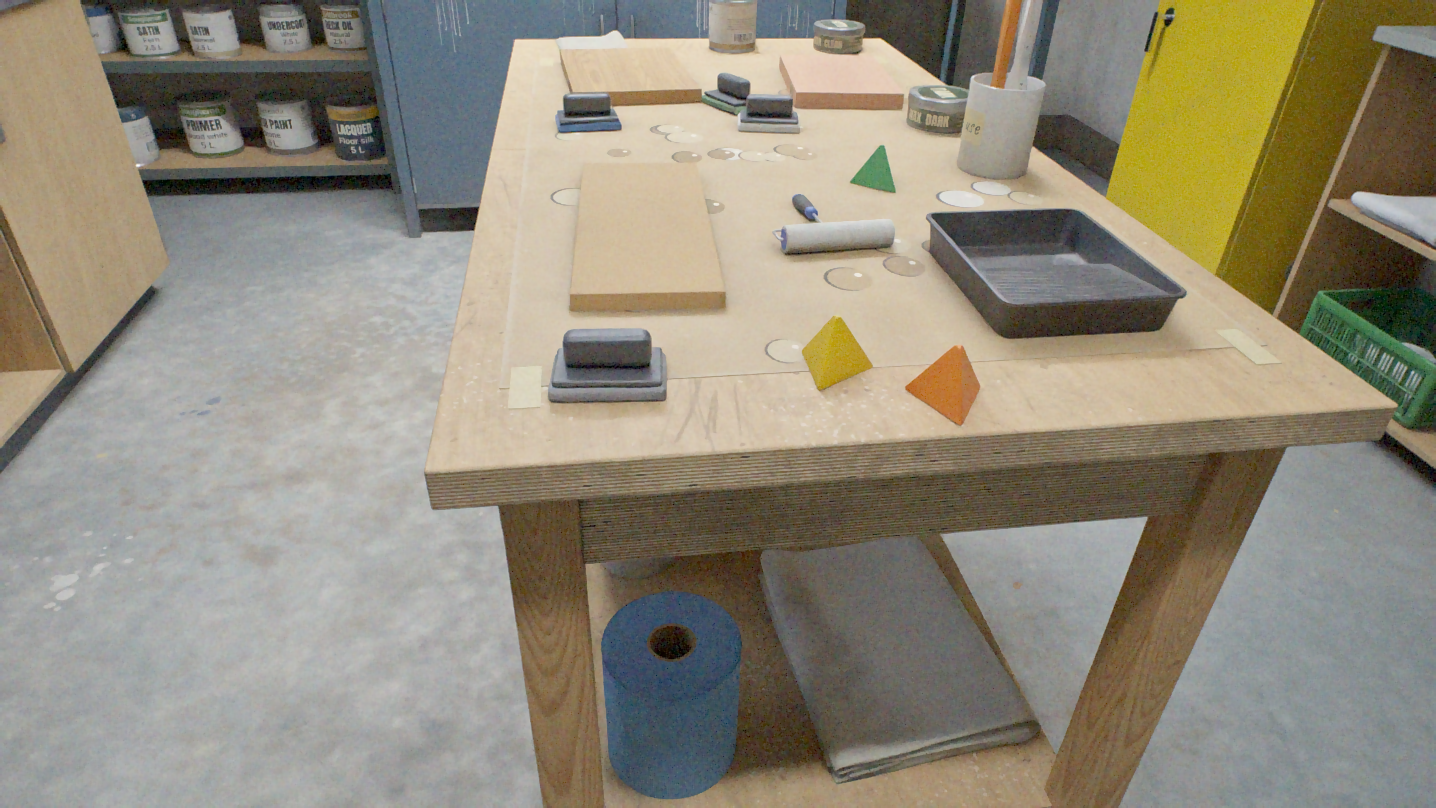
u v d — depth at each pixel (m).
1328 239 2.295
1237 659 1.618
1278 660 1.619
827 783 1.123
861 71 1.495
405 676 1.537
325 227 3.166
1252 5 2.310
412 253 3.001
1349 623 1.700
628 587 1.400
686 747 1.046
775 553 1.382
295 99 3.344
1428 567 1.838
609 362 0.677
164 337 2.486
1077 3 3.820
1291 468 2.113
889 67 1.631
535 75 1.510
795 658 1.234
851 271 0.883
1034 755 1.165
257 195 3.408
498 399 0.675
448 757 1.407
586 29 2.817
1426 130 2.161
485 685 1.525
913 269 0.891
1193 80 2.548
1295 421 0.696
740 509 0.733
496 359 0.724
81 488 1.932
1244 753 1.453
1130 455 0.689
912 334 0.778
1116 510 0.801
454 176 3.010
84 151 2.243
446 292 2.765
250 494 1.930
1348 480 2.080
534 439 0.633
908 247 0.938
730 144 1.218
